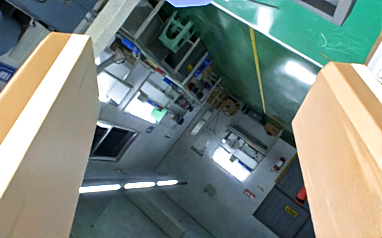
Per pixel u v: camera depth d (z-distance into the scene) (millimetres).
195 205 8808
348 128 52
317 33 523
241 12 659
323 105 61
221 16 3363
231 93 8134
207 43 4910
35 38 2645
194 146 9108
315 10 418
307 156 66
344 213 51
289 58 3133
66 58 52
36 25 2661
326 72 62
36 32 2648
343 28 458
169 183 7104
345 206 51
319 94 63
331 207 55
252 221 8344
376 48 442
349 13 403
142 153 7753
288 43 640
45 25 2668
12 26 2558
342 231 51
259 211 8610
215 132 8636
